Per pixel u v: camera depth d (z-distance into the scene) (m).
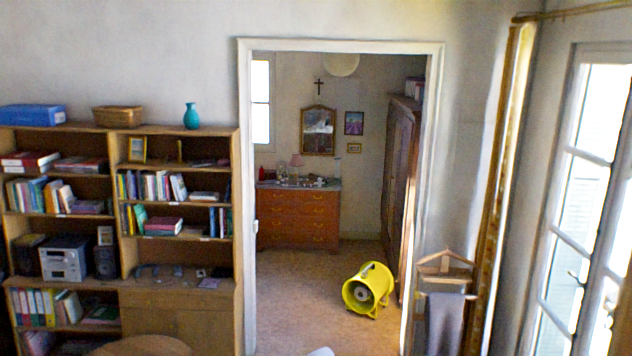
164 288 3.098
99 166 2.997
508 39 2.696
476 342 3.146
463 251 3.320
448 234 3.286
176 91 3.060
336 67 3.985
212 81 3.031
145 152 3.027
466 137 3.076
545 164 2.736
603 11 2.216
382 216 5.558
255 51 5.316
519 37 2.535
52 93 3.096
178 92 3.061
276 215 5.384
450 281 3.091
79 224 3.350
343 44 2.907
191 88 3.050
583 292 2.296
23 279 3.177
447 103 3.015
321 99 5.447
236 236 3.100
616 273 2.125
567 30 2.540
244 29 2.927
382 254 5.530
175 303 3.114
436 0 2.835
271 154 5.670
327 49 2.932
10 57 3.036
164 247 3.379
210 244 3.357
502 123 2.740
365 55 5.283
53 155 3.107
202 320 3.146
